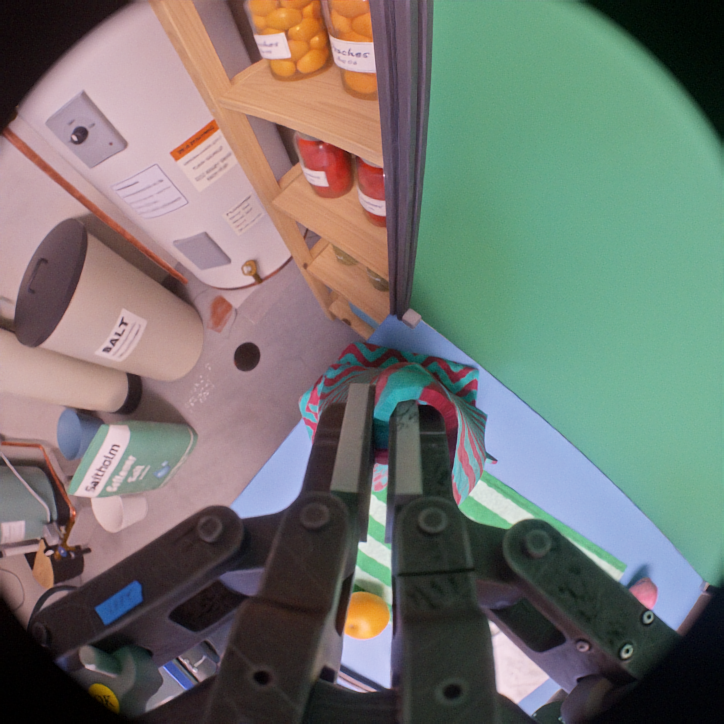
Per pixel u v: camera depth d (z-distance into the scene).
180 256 0.966
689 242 0.083
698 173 0.056
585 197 0.118
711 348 0.104
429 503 0.055
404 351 0.447
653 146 0.067
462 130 0.139
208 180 0.679
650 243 0.105
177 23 0.187
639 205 0.095
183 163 0.588
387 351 0.430
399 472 0.063
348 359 0.427
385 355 0.429
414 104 0.125
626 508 0.361
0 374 0.596
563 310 0.206
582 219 0.131
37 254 0.668
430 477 0.066
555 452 0.397
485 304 0.289
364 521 0.066
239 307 1.220
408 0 0.065
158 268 1.342
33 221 0.634
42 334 0.601
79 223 0.664
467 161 0.158
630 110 0.062
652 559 0.328
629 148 0.077
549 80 0.079
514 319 0.271
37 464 1.147
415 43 0.089
